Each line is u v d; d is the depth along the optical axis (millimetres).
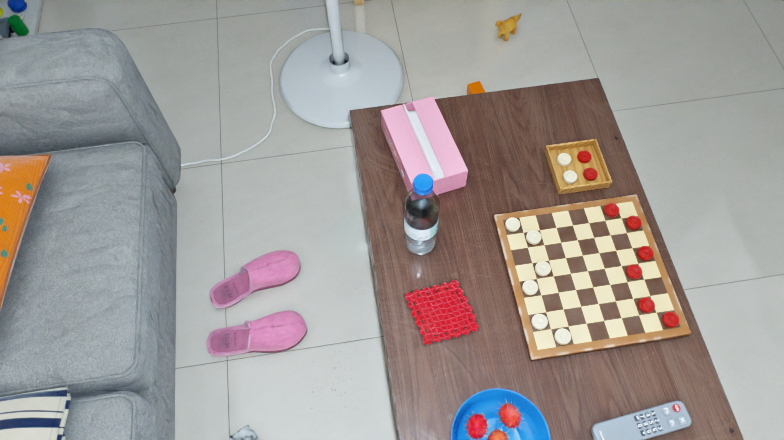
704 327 1622
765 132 1912
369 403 1538
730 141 1897
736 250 1725
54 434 1068
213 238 1755
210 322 1639
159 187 1433
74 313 1207
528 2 2180
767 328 1620
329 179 1844
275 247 1741
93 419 1114
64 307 1213
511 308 1187
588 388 1115
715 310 1644
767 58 2051
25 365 1163
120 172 1356
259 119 1950
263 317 1585
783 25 2120
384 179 1325
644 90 1992
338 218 1782
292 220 1780
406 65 2049
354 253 1730
